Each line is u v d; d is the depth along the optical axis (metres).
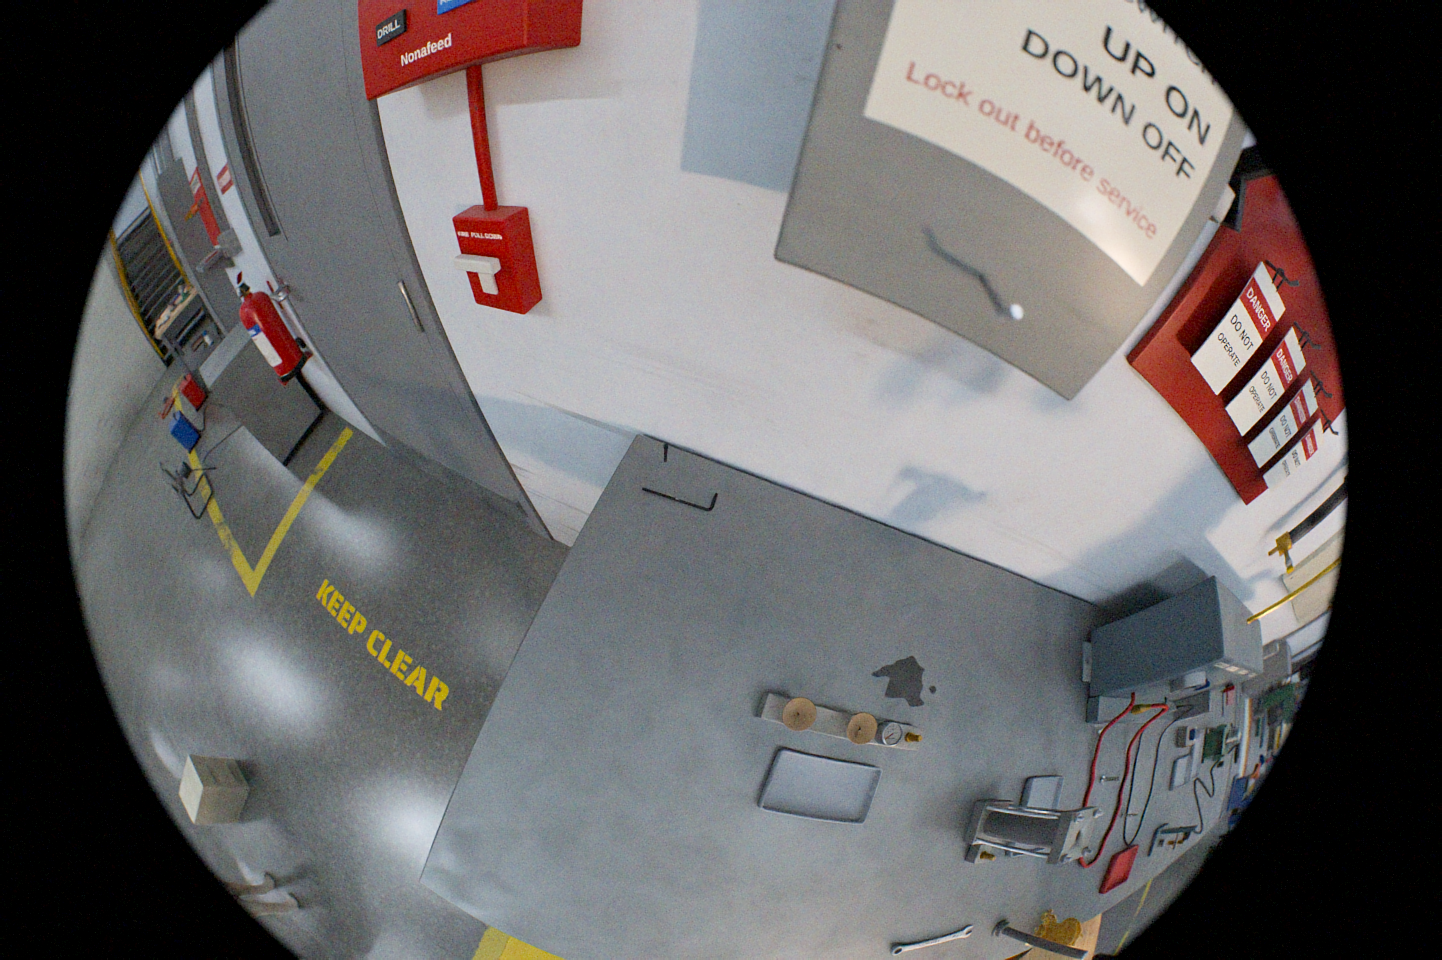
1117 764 0.294
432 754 0.867
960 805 0.313
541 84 0.206
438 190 0.320
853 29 0.073
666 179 0.270
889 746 0.351
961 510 0.467
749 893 0.256
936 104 0.087
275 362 0.795
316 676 0.870
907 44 0.071
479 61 0.152
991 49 0.055
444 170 0.295
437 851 0.224
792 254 0.173
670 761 0.349
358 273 0.477
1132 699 0.305
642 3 0.136
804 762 0.356
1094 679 0.393
